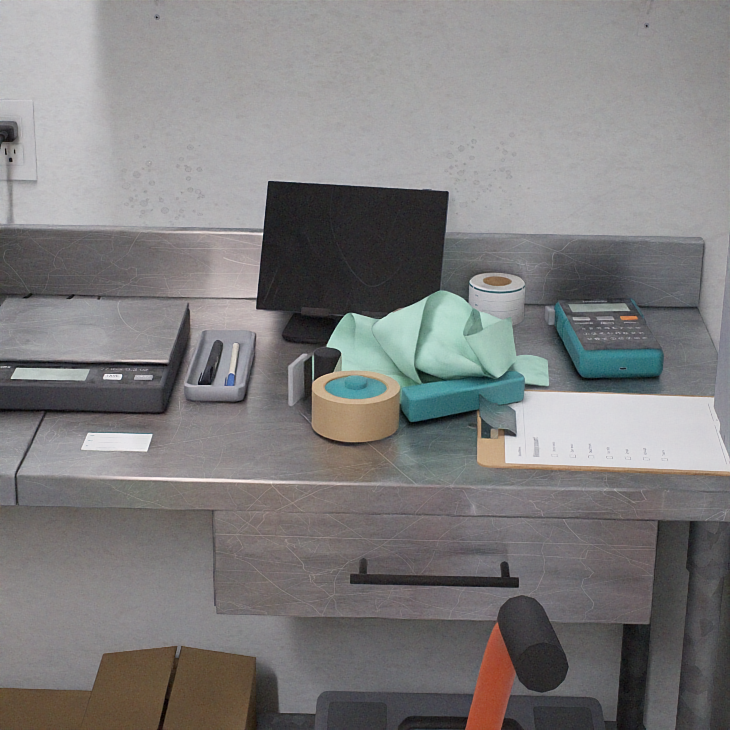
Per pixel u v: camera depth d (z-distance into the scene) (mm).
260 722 2746
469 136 2481
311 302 2404
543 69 2444
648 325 2471
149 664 2537
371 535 2027
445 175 2502
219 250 2524
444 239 2392
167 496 2006
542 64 2441
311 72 2453
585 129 2473
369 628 2772
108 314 2352
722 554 2059
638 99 2456
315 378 2220
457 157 2492
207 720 2412
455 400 2156
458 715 2446
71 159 2507
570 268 2521
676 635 2763
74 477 2001
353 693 2494
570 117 2468
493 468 2033
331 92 2463
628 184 2501
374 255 2400
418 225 2397
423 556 2035
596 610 2056
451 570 2041
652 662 2782
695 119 2464
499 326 2196
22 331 2290
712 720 2645
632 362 2274
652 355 2274
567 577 2041
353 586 2052
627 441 2098
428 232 2394
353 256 2404
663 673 2788
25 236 2523
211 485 2000
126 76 2462
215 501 2007
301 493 2001
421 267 2390
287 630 2776
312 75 2455
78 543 2729
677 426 2141
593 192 2506
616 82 2448
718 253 2535
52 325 2312
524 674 1110
